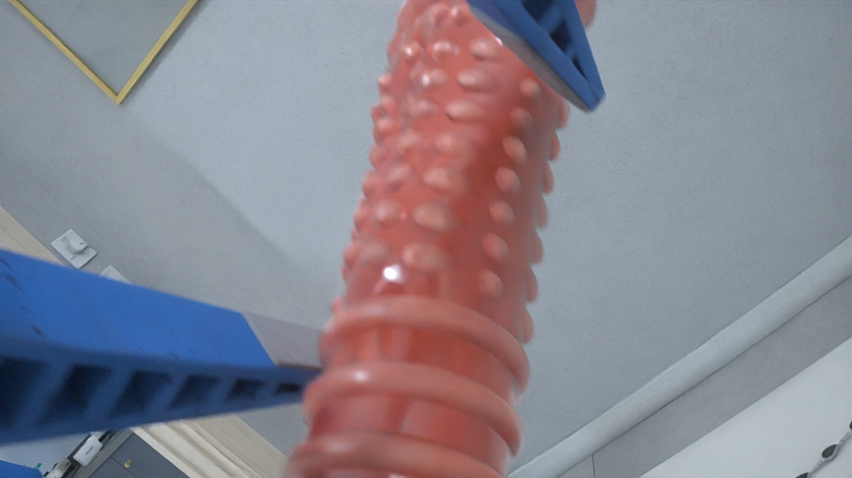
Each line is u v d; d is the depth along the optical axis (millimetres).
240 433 1592
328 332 119
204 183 1559
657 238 1472
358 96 1434
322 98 1445
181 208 1592
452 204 127
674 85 1340
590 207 1465
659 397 1619
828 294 1454
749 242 1448
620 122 1385
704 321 1536
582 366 1622
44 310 93
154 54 1430
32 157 1591
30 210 1554
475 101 141
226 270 1643
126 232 1638
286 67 1428
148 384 111
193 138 1518
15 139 1577
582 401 1661
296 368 129
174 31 1411
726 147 1374
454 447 101
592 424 1673
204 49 1433
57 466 2701
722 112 1348
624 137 1396
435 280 117
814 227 1414
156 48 1424
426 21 168
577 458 1720
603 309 1556
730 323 1526
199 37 1424
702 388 1570
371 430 101
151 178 1571
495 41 148
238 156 1522
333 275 1610
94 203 1618
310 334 143
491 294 118
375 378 105
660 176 1418
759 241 1444
